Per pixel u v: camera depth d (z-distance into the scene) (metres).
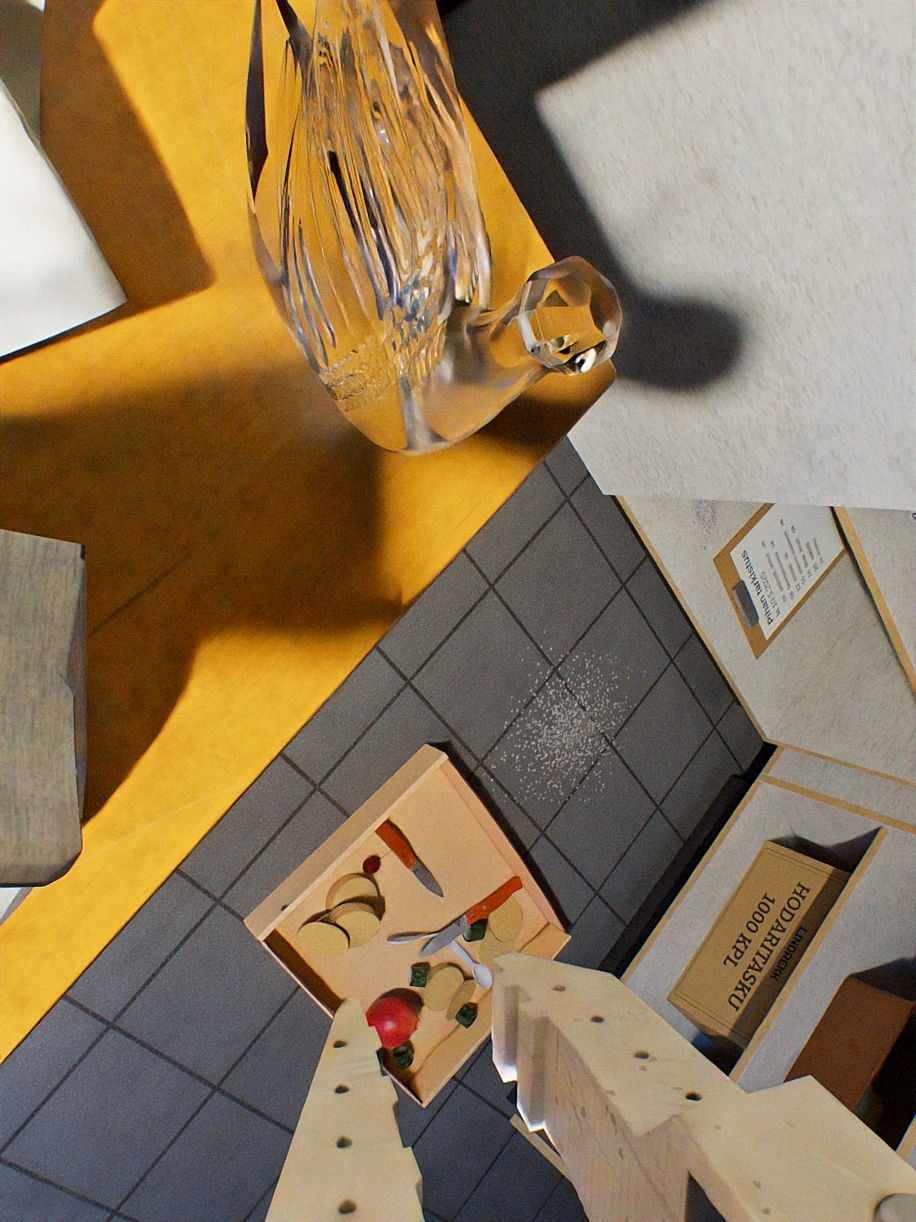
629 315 0.994
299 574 0.229
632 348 1.034
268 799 1.200
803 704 1.639
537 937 1.520
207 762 0.222
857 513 1.063
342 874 1.282
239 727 0.225
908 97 0.625
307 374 0.222
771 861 1.638
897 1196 0.075
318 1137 0.100
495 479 0.259
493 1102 1.534
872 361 0.823
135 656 0.208
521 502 1.371
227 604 0.219
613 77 0.773
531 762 1.463
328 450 0.228
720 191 0.792
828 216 0.740
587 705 1.517
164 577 0.209
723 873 1.617
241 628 0.222
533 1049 0.123
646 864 1.669
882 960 1.501
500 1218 1.590
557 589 1.439
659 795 1.660
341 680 0.241
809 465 0.987
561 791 1.513
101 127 0.186
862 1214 0.075
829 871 1.558
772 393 0.940
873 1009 1.368
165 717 0.214
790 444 0.981
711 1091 0.105
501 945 1.457
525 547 1.389
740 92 0.707
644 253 0.909
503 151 0.928
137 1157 1.166
